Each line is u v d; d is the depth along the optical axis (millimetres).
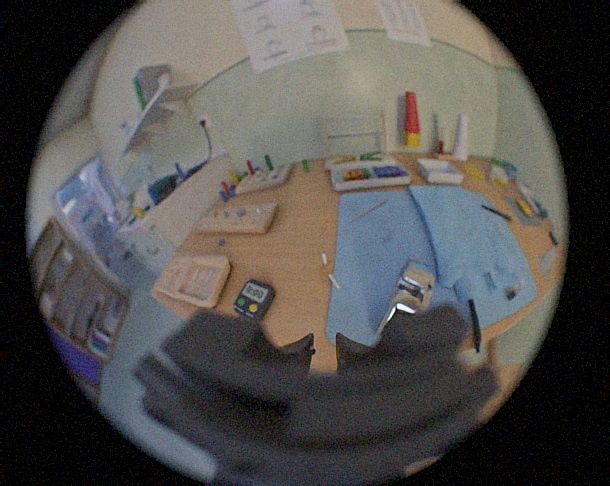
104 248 3862
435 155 462
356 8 158
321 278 257
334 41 313
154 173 965
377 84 408
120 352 571
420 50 213
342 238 306
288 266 295
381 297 197
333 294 226
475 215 206
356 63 367
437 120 408
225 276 295
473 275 138
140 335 824
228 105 576
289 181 583
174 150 789
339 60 375
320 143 656
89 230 3087
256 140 697
